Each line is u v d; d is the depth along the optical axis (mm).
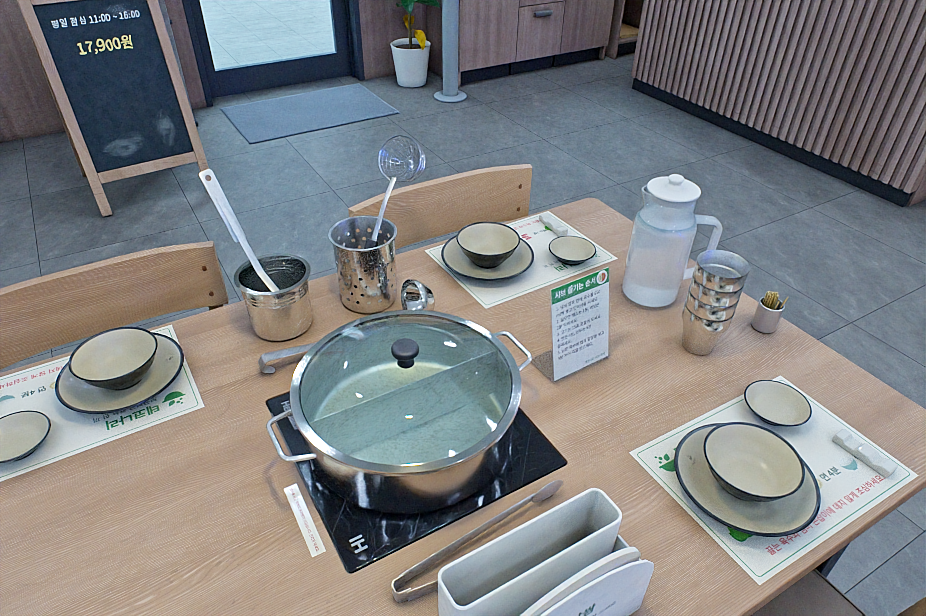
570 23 4218
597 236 1264
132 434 853
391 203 1255
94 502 769
